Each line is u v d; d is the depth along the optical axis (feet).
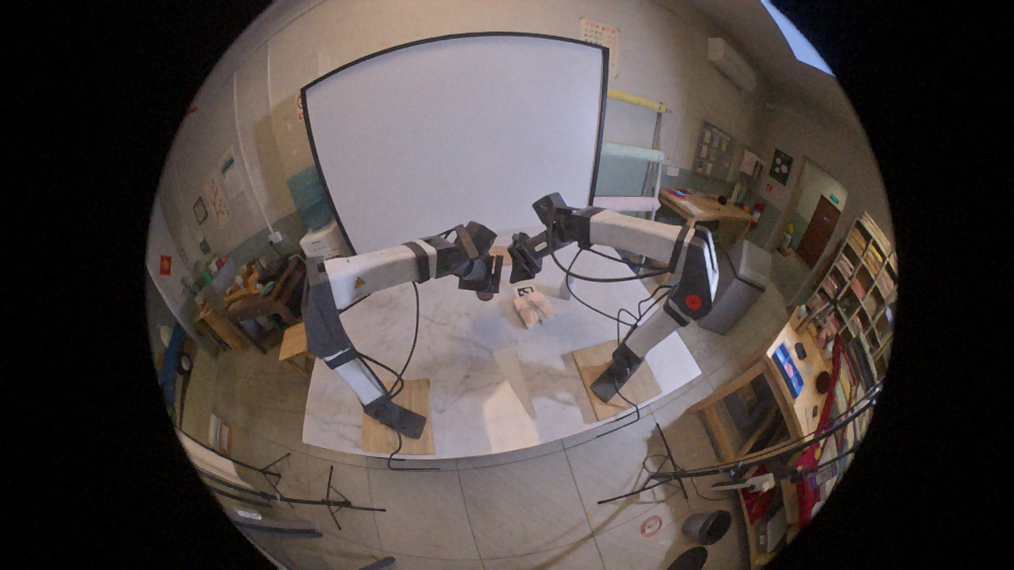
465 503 2.361
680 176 5.264
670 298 1.011
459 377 1.893
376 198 2.744
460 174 2.890
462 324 2.338
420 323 2.333
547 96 2.296
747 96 2.796
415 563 1.125
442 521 2.019
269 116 1.404
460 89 2.016
